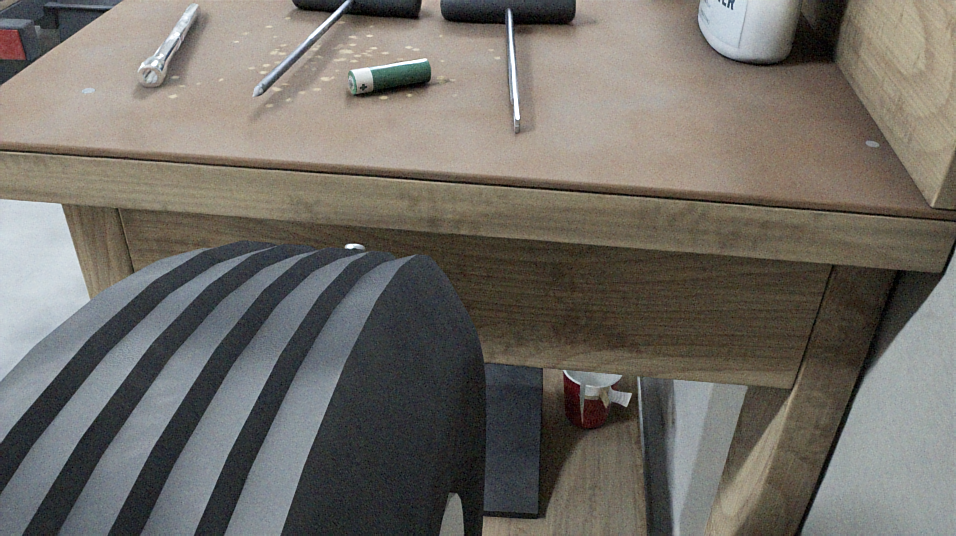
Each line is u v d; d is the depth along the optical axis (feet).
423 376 0.752
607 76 1.742
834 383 1.722
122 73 1.702
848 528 1.721
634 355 1.736
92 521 0.514
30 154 1.456
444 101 1.618
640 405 5.117
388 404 0.666
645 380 5.036
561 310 1.689
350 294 0.798
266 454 0.569
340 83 1.679
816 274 1.575
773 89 1.712
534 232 1.436
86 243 1.723
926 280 1.467
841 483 1.784
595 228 1.418
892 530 1.512
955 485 1.301
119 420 0.592
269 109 1.571
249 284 0.803
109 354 0.661
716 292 1.623
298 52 1.697
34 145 1.443
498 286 1.672
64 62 1.747
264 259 0.892
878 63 1.589
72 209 1.676
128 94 1.617
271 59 1.778
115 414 0.592
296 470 0.545
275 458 0.562
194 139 1.464
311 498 0.536
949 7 1.304
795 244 1.394
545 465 3.855
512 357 1.775
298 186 1.434
